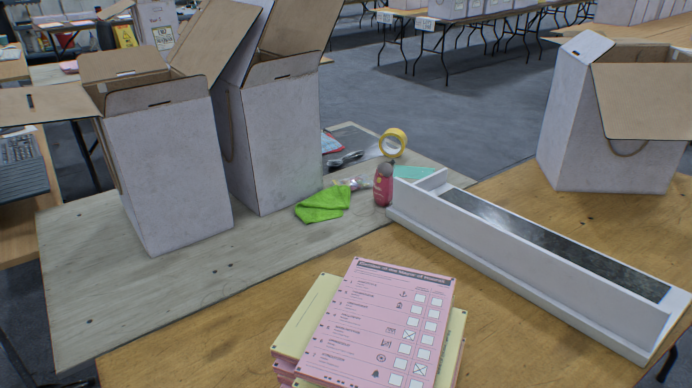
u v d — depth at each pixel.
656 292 0.963
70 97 1.066
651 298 0.948
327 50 6.787
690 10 4.601
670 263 1.093
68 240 1.265
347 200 1.401
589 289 0.882
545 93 4.630
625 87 1.148
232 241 1.235
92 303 1.037
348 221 1.303
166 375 0.856
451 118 4.087
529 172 1.532
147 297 1.049
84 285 1.093
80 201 1.459
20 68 3.320
